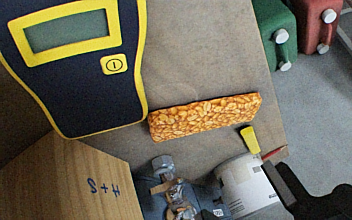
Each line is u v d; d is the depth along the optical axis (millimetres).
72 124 112
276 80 1133
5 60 52
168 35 124
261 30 800
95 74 91
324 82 1087
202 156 358
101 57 85
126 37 83
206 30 134
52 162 131
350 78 1067
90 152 184
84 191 156
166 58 141
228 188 429
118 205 200
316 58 1118
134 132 206
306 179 1020
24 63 60
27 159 132
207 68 171
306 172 1025
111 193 196
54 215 121
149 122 183
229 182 427
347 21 1129
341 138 1024
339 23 1135
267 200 419
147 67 140
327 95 1072
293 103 1095
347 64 1083
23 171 130
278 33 811
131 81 109
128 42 86
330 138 1033
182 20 118
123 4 68
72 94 93
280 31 810
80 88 93
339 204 93
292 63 1136
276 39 829
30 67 64
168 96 182
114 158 227
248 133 325
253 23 144
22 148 132
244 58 179
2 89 80
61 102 93
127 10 71
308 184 1014
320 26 889
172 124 198
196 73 171
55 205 123
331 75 1087
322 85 1086
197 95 200
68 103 96
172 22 116
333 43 1118
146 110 141
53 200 124
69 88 89
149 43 122
